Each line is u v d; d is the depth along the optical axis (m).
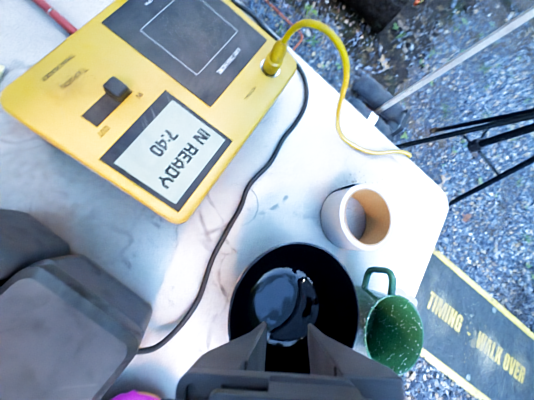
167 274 0.291
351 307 0.280
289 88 0.387
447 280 1.403
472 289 1.454
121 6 0.247
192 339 0.289
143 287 0.281
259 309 0.302
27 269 0.175
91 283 0.215
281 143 0.360
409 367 0.284
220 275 0.310
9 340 0.163
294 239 0.350
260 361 0.129
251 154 0.349
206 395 0.081
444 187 1.526
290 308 0.315
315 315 0.311
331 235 0.350
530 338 1.546
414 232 0.422
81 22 0.305
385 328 0.344
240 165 0.341
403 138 1.488
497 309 1.494
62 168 0.275
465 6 1.909
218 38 0.276
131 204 0.291
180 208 0.235
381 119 1.326
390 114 1.384
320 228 0.365
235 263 0.318
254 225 0.334
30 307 0.169
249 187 0.334
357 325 0.270
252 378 0.081
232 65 0.276
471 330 1.402
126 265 0.280
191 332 0.290
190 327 0.290
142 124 0.236
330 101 0.408
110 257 0.276
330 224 0.343
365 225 0.392
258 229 0.335
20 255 0.180
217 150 0.256
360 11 1.422
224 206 0.325
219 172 0.255
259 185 0.345
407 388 1.219
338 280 0.291
